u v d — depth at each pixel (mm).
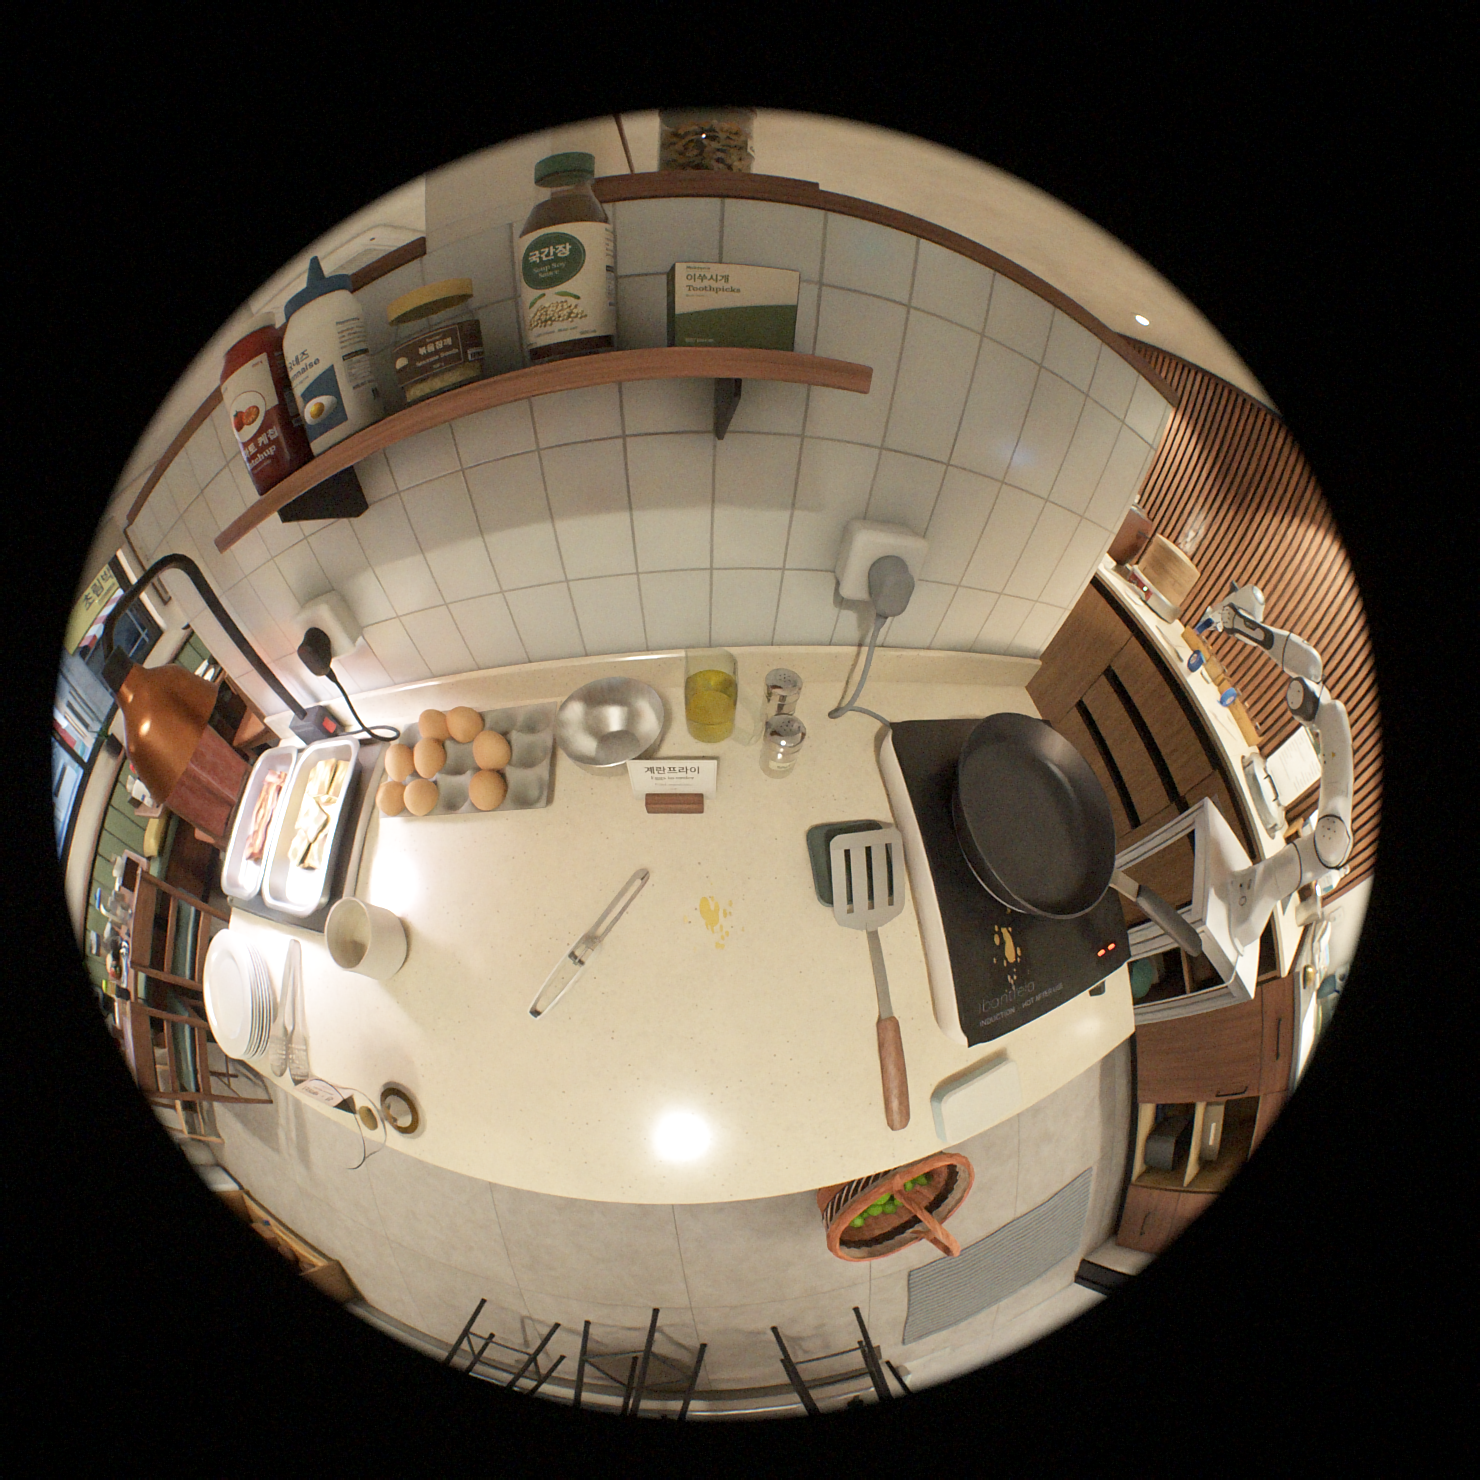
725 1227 645
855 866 374
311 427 101
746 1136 263
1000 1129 753
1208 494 501
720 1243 605
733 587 414
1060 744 380
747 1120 272
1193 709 706
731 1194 226
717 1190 229
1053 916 267
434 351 104
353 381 98
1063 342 120
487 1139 235
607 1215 649
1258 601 305
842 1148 251
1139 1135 462
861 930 366
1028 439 231
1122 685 1049
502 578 362
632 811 435
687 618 446
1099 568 985
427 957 332
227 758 784
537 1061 292
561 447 256
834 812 440
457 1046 287
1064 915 266
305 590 285
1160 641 776
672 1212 676
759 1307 411
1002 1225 484
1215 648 754
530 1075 283
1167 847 804
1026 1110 773
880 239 90
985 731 392
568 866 400
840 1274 489
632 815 433
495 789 391
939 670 526
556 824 424
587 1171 232
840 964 354
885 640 493
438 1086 257
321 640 306
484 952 344
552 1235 567
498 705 509
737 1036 318
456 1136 229
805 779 461
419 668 443
